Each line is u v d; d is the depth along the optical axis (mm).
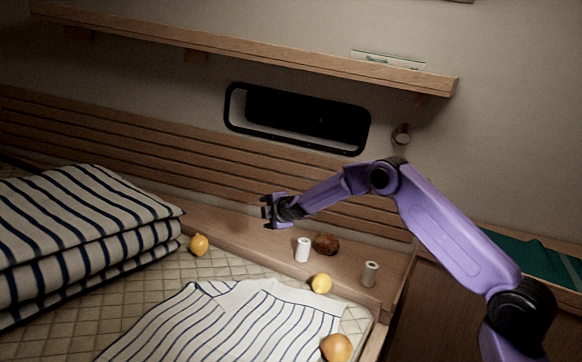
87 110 1546
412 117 1300
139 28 1242
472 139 1284
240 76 1378
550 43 1149
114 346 832
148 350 838
